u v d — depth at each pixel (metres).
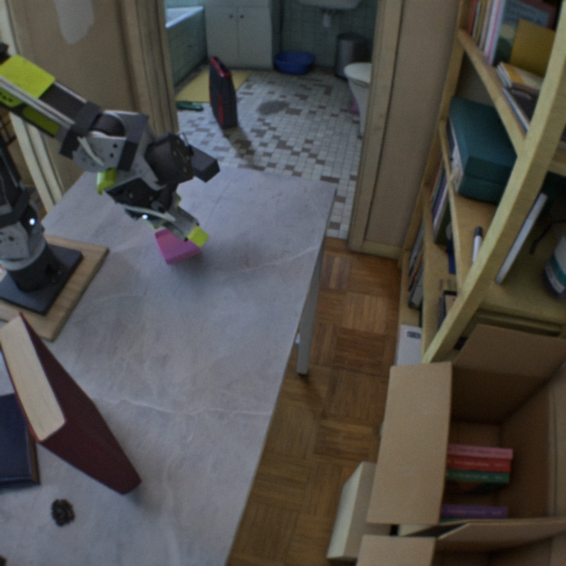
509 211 0.535
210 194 0.828
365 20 2.913
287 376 1.441
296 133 2.509
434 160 1.325
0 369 0.553
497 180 0.853
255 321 0.628
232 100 2.363
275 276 0.686
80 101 0.448
